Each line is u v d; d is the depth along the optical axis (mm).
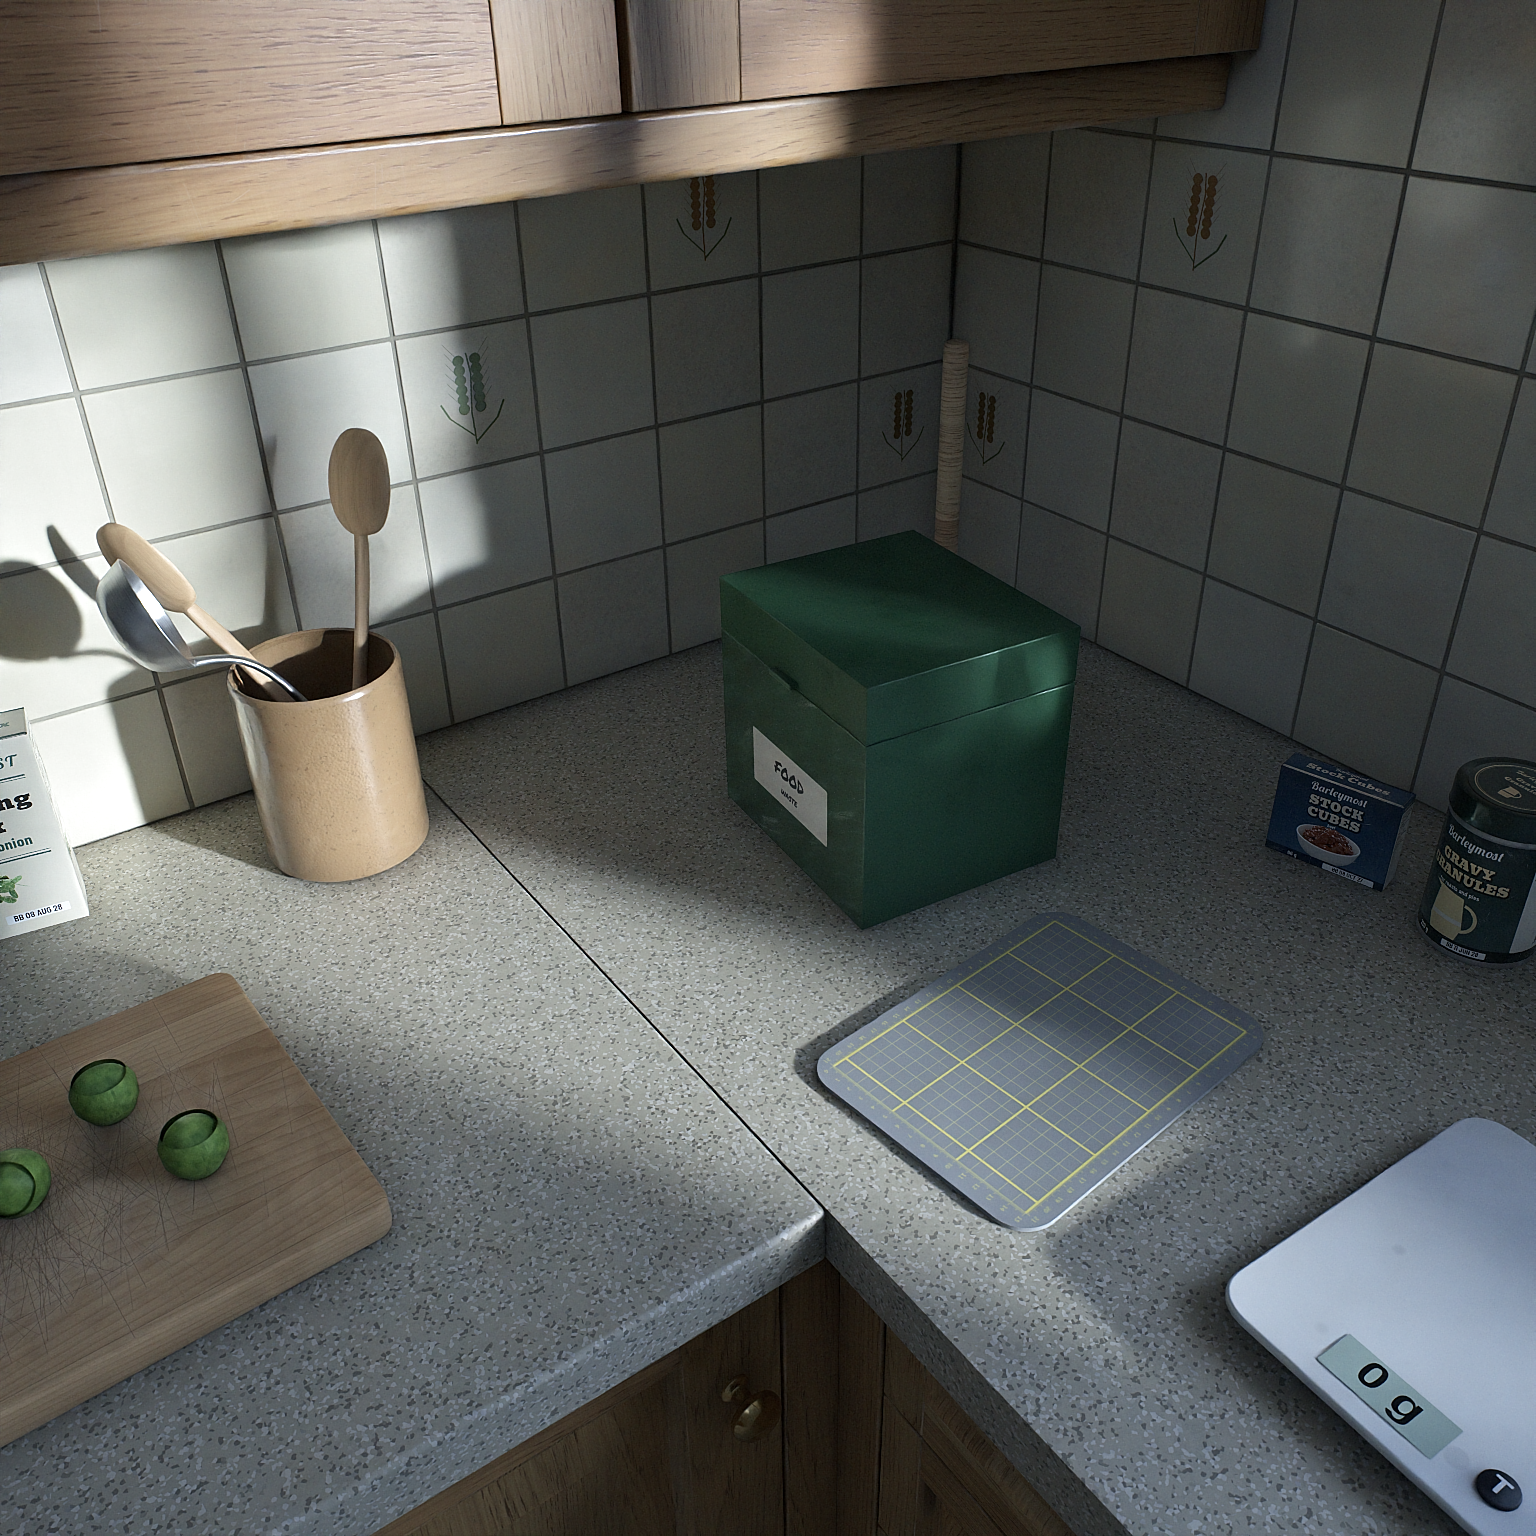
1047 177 1194
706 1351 813
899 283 1290
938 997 897
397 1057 862
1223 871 1013
